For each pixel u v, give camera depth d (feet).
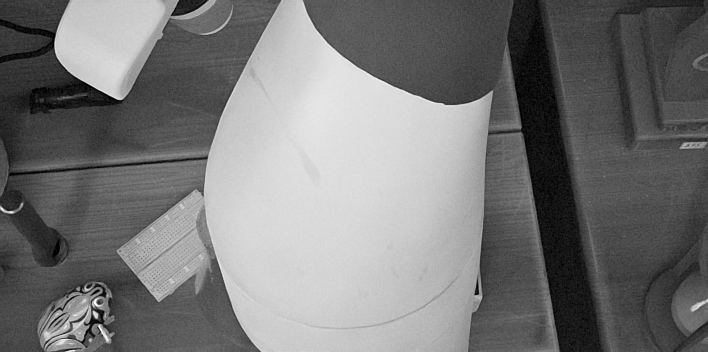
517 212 3.001
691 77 2.974
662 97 3.115
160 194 3.014
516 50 4.064
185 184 3.026
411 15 0.846
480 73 0.897
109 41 2.220
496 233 2.978
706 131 3.138
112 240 2.964
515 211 3.002
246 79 1.068
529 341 2.866
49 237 2.766
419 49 0.872
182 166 3.046
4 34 3.197
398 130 0.941
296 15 0.984
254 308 1.155
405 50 0.879
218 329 2.873
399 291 1.078
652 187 3.172
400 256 1.034
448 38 0.856
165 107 3.111
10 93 3.126
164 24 2.431
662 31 3.194
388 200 0.983
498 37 0.875
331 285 1.054
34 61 3.165
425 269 1.071
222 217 1.095
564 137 3.243
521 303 2.904
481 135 0.982
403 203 0.986
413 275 1.065
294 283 1.065
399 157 0.955
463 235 1.093
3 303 2.896
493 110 3.115
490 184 3.031
